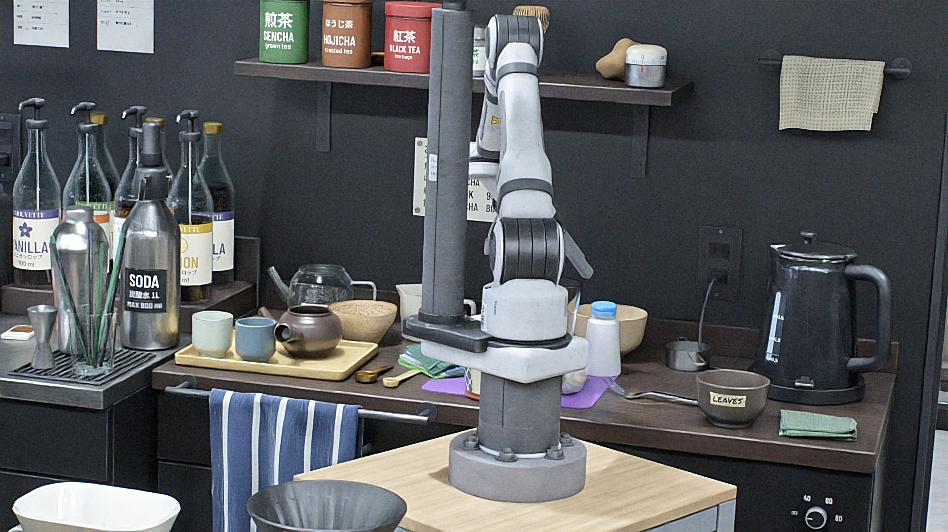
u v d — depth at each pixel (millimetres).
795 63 2901
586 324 2974
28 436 2781
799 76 2903
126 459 2812
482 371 2289
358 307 3092
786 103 2915
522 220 2273
